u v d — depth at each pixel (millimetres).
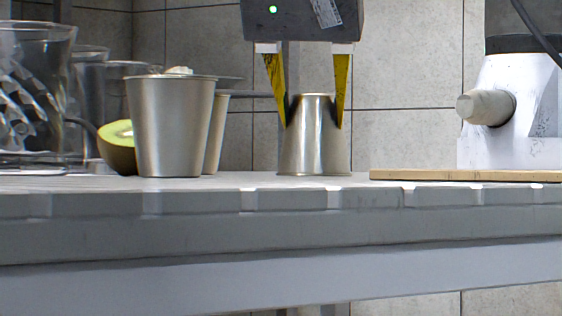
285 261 770
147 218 688
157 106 1145
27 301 648
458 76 2529
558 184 962
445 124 2545
